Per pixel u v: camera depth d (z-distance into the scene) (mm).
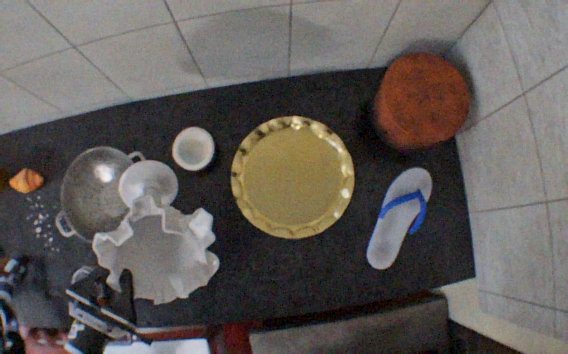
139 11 568
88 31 584
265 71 915
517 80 629
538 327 610
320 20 703
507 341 749
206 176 931
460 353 1004
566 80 485
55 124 947
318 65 922
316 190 840
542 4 495
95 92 844
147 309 883
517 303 698
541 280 609
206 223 538
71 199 860
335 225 918
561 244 546
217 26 671
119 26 597
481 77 765
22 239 899
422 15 711
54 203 916
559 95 511
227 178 931
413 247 912
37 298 877
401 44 845
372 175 936
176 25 639
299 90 964
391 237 899
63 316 872
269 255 907
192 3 581
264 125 841
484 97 769
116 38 634
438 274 902
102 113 952
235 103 958
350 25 735
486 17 685
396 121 773
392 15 706
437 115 776
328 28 739
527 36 564
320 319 1172
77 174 870
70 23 543
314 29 737
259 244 910
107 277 519
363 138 948
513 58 626
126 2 534
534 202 628
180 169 933
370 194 929
